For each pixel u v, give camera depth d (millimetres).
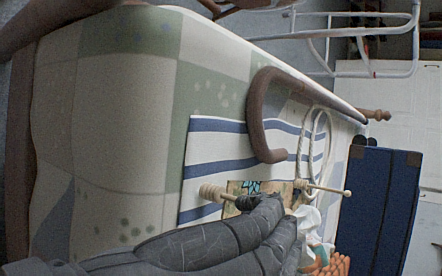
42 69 355
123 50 255
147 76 257
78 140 291
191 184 306
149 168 267
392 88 2533
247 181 394
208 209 336
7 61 599
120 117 259
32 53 403
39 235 368
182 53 274
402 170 838
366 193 910
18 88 448
